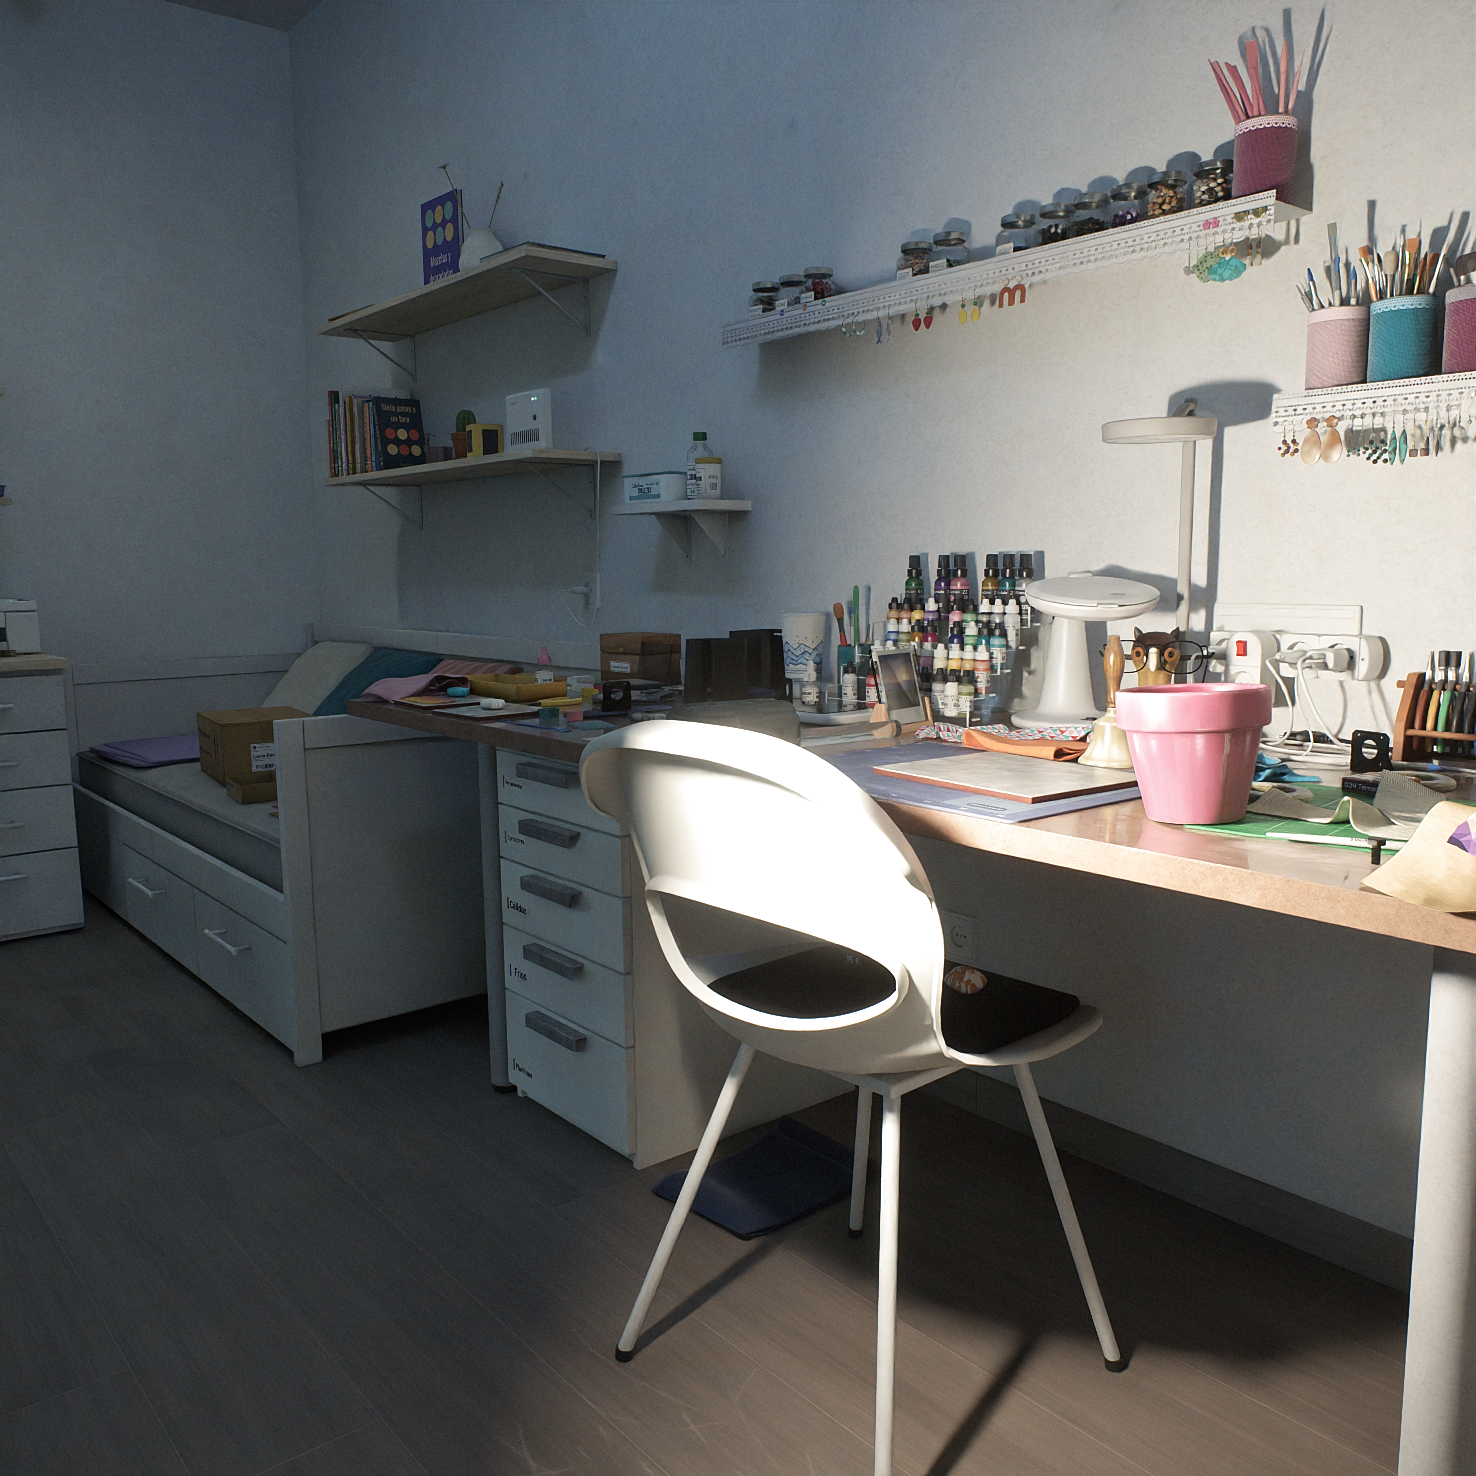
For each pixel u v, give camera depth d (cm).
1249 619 181.7
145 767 358.6
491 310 338.7
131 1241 190.7
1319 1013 180.2
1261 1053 187.7
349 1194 204.2
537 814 222.8
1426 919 93.9
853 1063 133.6
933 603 215.1
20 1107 238.6
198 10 405.5
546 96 308.6
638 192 284.0
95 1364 161.3
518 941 231.6
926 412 225.5
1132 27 187.7
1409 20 158.6
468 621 365.8
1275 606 178.6
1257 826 119.9
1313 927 179.7
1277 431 166.5
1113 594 174.1
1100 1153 210.5
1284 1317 168.4
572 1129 226.7
